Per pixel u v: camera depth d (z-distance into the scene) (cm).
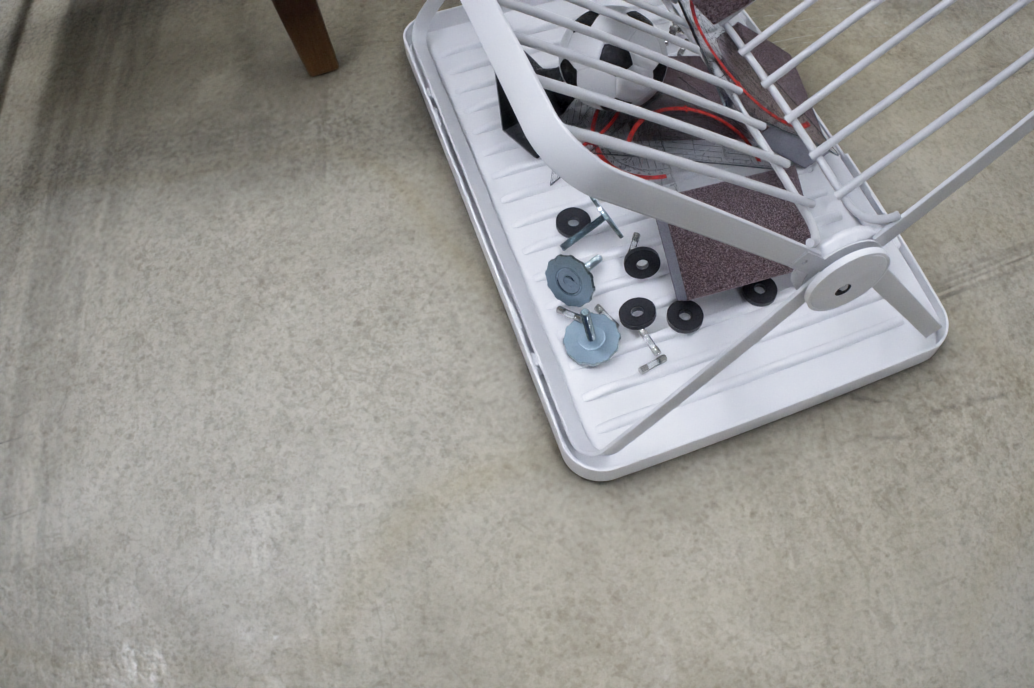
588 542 54.0
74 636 52.0
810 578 51.8
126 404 60.1
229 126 72.1
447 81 72.1
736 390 57.6
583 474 54.8
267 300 63.5
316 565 54.1
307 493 56.4
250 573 53.9
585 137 32.3
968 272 61.5
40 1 84.5
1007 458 54.3
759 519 53.9
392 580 53.4
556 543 54.0
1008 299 60.2
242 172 69.5
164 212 68.1
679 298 59.4
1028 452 54.4
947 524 52.6
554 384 57.0
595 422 57.2
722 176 37.3
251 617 52.6
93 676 50.7
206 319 63.1
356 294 63.3
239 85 74.4
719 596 51.8
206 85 74.8
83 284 65.3
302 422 58.8
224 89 74.3
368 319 62.3
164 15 80.4
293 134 71.0
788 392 57.3
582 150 29.6
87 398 60.5
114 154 71.7
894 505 53.6
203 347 61.9
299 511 55.8
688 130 38.3
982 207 64.3
